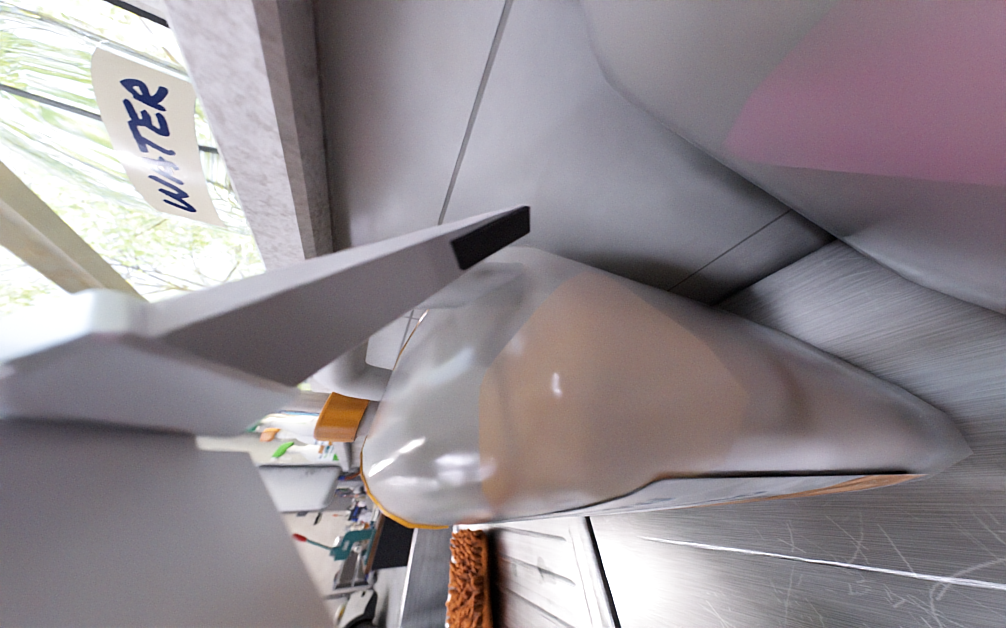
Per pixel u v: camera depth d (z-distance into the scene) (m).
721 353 0.058
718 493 0.060
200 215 0.147
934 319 0.114
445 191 0.128
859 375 0.098
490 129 0.106
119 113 0.113
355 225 0.142
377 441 0.077
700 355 0.052
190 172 0.129
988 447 0.095
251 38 0.068
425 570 0.877
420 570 0.873
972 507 0.094
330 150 0.111
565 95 0.098
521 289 0.061
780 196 0.084
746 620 0.161
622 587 0.234
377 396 0.114
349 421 0.118
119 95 0.110
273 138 0.087
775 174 0.064
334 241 0.149
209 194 0.137
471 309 0.068
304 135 0.092
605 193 0.131
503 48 0.087
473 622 0.374
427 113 0.101
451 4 0.079
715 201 0.136
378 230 0.145
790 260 0.174
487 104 0.100
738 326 0.100
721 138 0.058
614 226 0.148
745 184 0.129
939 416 0.093
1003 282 0.064
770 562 0.161
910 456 0.076
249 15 0.065
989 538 0.090
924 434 0.080
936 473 0.096
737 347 0.067
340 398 0.121
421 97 0.097
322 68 0.089
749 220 0.147
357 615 3.603
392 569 4.454
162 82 0.111
